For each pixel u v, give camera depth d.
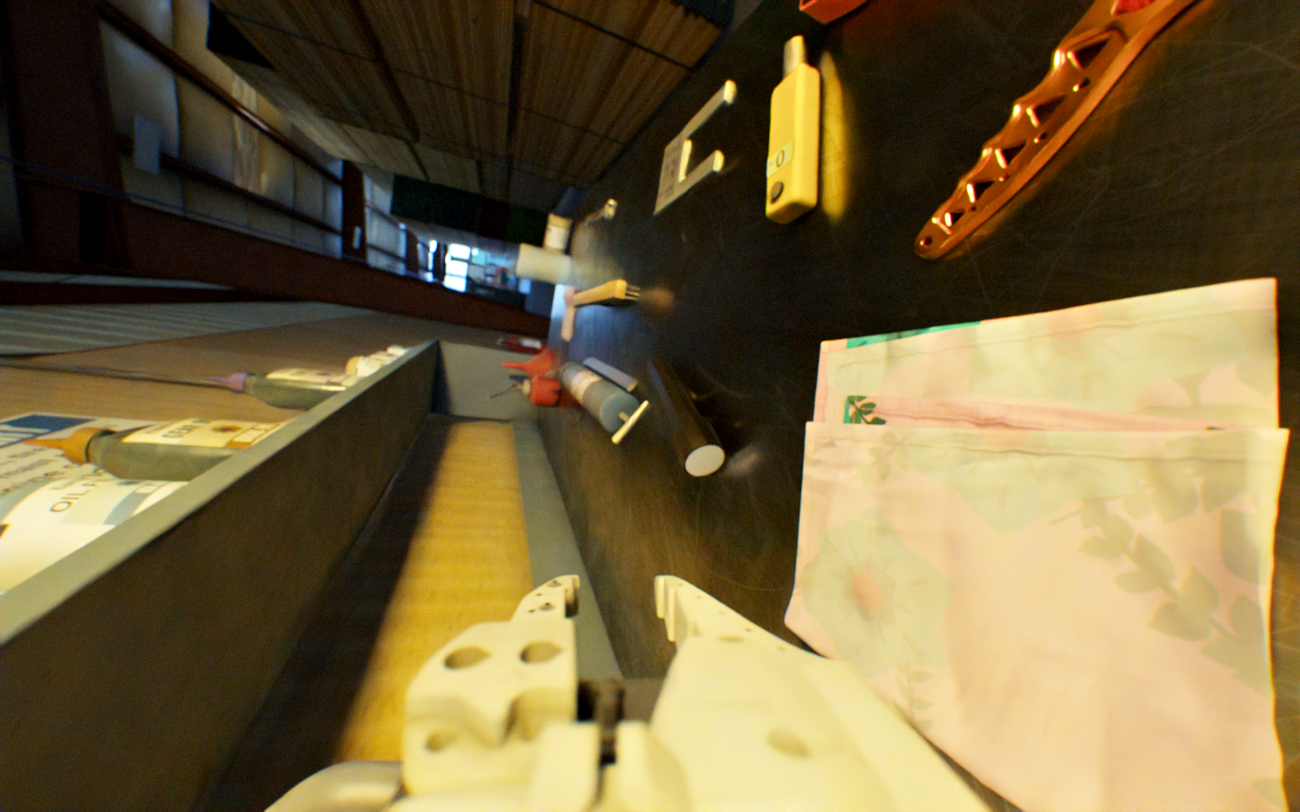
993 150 0.162
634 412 0.465
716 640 0.058
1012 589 0.138
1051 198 0.146
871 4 0.240
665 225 0.521
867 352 0.213
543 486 0.922
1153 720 0.104
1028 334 0.146
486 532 0.766
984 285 0.165
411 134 4.440
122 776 0.200
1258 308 0.100
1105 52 0.131
